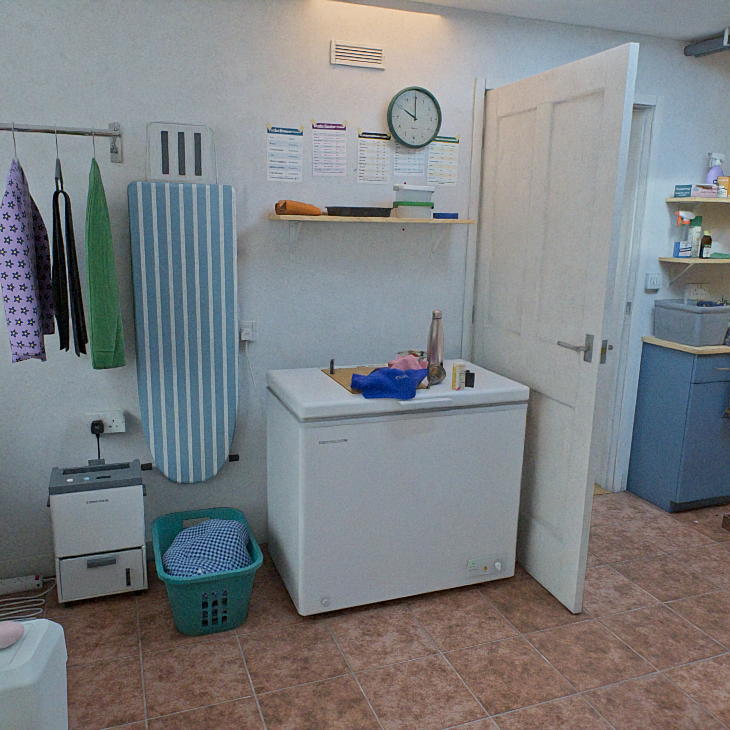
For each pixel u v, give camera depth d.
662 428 3.538
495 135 2.959
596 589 2.777
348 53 2.767
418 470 2.518
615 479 3.758
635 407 3.713
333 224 2.902
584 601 2.687
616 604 2.670
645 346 3.617
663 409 3.524
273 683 2.176
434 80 2.923
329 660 2.295
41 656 1.579
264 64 2.667
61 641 1.692
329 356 3.025
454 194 3.070
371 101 2.846
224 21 2.583
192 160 2.568
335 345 3.024
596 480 3.898
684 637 2.466
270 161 2.752
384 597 2.586
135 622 2.484
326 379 2.655
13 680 1.505
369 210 2.763
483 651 2.361
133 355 2.728
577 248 2.456
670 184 3.480
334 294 2.971
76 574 2.530
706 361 3.329
